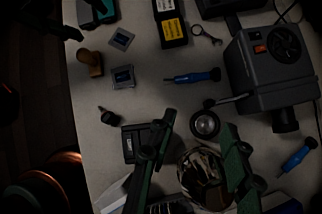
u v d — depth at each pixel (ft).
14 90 4.087
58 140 3.897
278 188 1.093
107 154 1.198
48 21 0.714
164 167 1.163
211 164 0.523
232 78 1.079
